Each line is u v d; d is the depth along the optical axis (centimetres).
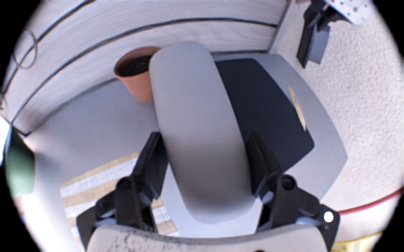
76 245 7.4
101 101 22.8
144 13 16.4
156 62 9.3
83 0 6.7
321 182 18.5
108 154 18.1
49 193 10.5
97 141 18.8
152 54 20.6
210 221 7.8
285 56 42.1
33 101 11.5
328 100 30.4
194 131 8.1
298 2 17.7
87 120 20.3
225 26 25.6
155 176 7.4
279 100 26.4
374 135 13.8
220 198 7.7
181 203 16.3
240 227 15.0
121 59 18.0
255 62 32.1
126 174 17.0
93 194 14.3
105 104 22.5
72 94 21.3
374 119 13.5
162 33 22.2
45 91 13.8
